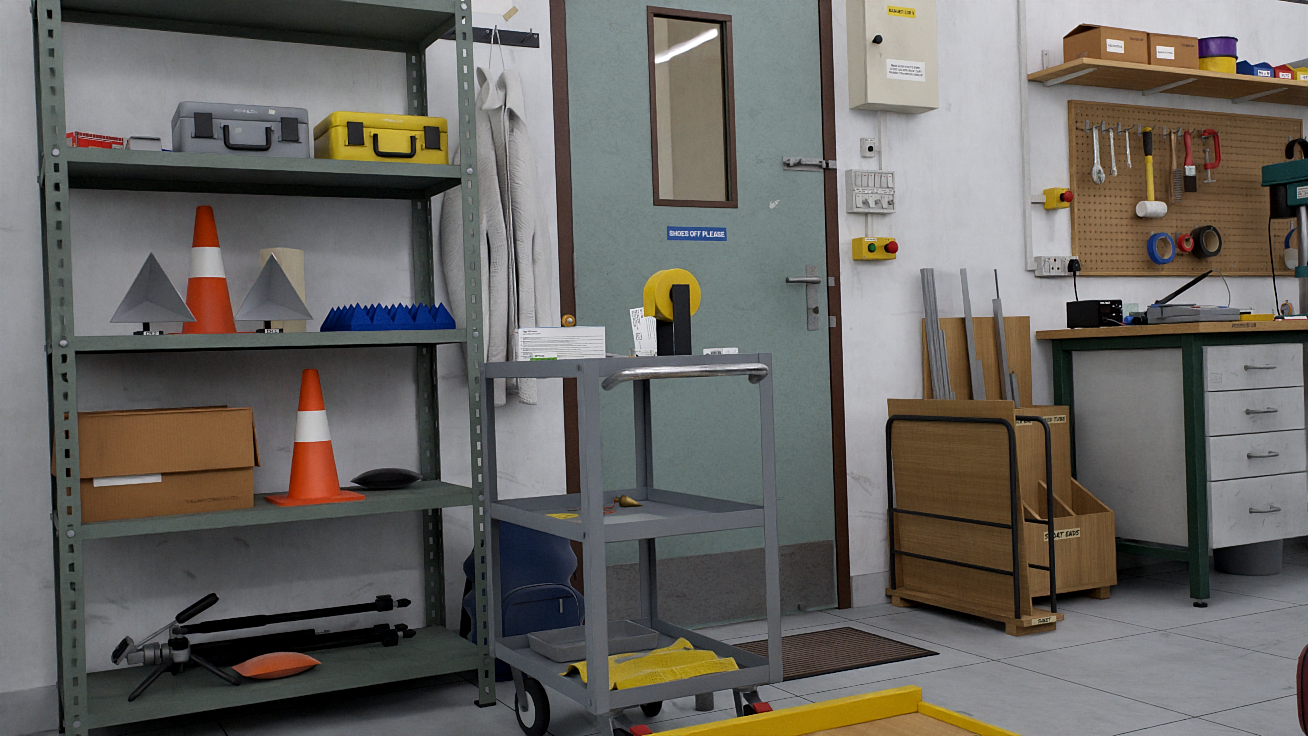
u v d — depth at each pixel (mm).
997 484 3526
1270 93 4597
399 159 2883
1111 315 4092
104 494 2590
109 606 2922
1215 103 4693
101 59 2925
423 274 3259
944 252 4089
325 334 2749
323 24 3056
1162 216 4460
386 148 2869
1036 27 4282
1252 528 3827
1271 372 3874
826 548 3863
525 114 3325
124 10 2894
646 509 2706
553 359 2494
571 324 2555
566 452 3457
